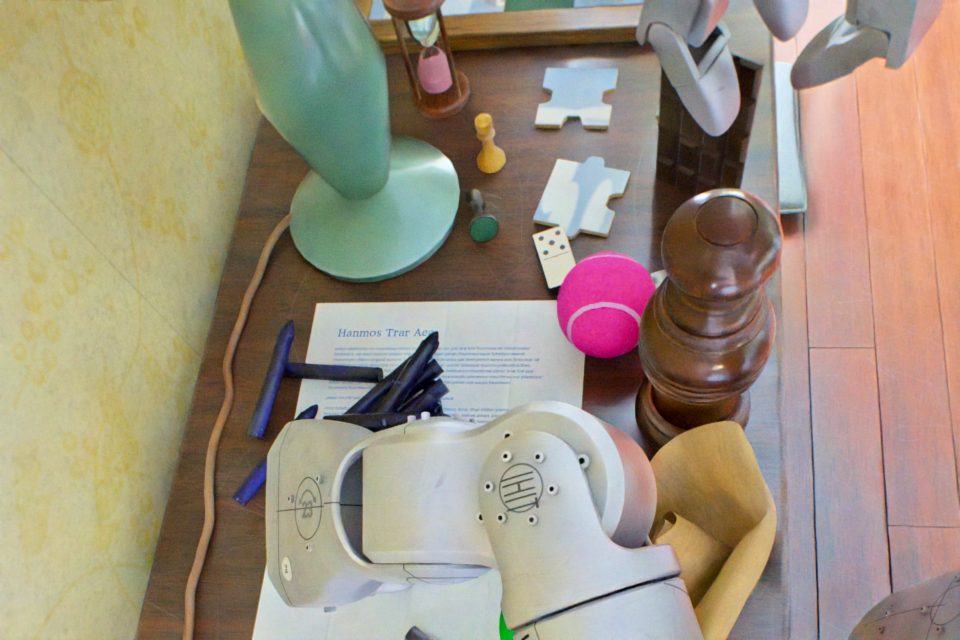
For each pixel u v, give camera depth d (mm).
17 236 433
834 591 1220
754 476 413
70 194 471
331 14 419
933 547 1220
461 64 624
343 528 274
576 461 219
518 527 221
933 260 1380
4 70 418
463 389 527
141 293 544
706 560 435
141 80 532
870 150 1473
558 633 216
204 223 618
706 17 280
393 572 264
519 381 523
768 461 481
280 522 329
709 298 344
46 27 445
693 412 445
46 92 448
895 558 1223
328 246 560
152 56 543
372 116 476
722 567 457
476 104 608
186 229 594
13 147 427
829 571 1231
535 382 521
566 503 217
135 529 549
